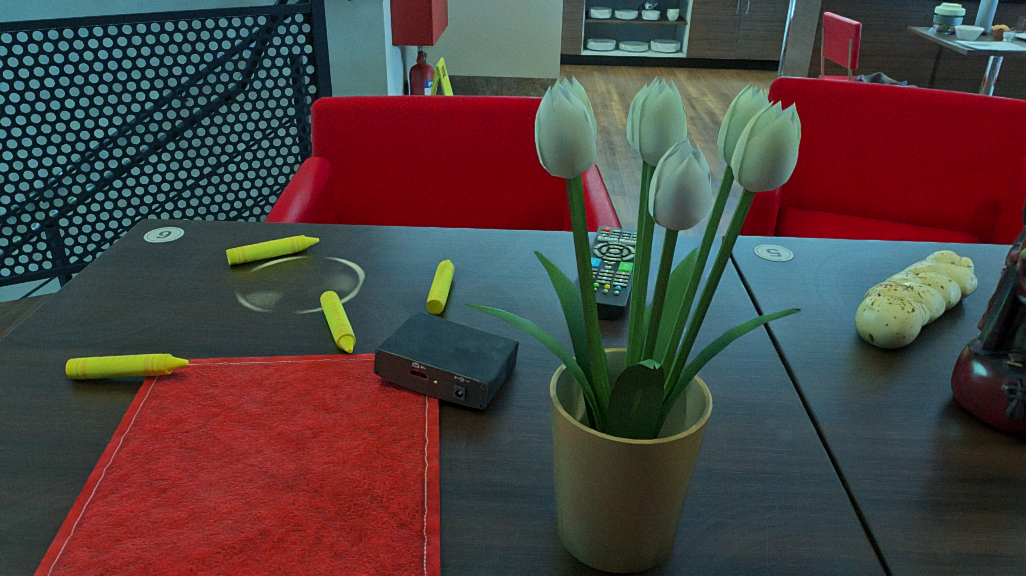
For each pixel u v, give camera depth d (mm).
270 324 653
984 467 502
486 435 526
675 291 424
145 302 684
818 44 4580
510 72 5050
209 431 518
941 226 1375
